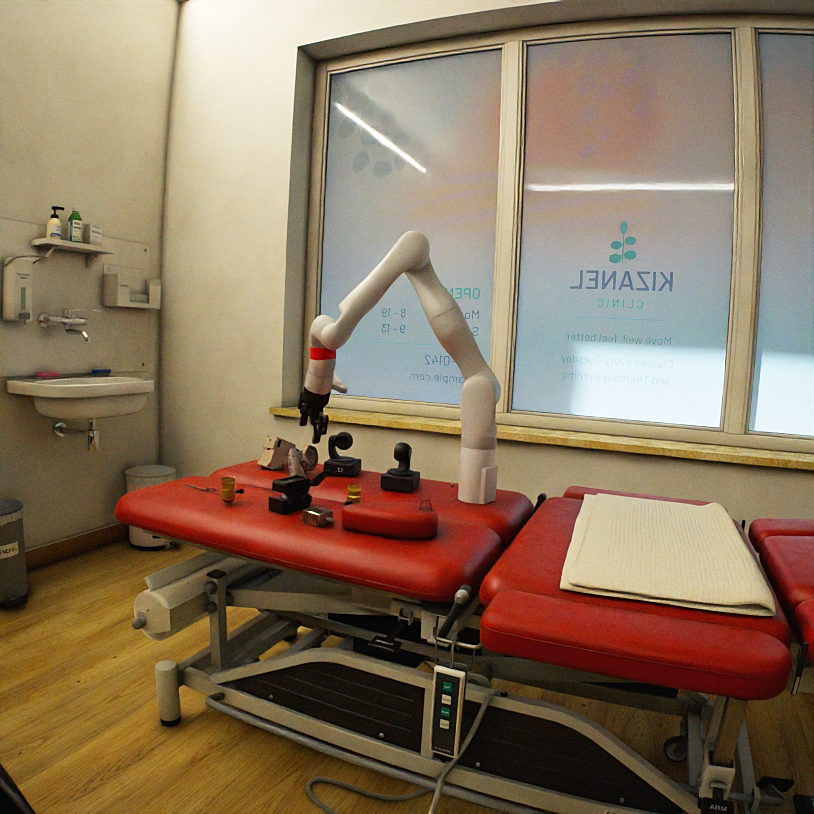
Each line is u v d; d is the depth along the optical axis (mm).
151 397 2968
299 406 1688
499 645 850
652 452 2022
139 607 1456
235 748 1388
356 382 2746
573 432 2299
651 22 2047
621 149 2177
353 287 2711
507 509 1463
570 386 2347
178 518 1299
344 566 1112
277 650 1905
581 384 2328
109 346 2681
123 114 2584
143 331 2869
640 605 914
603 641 792
